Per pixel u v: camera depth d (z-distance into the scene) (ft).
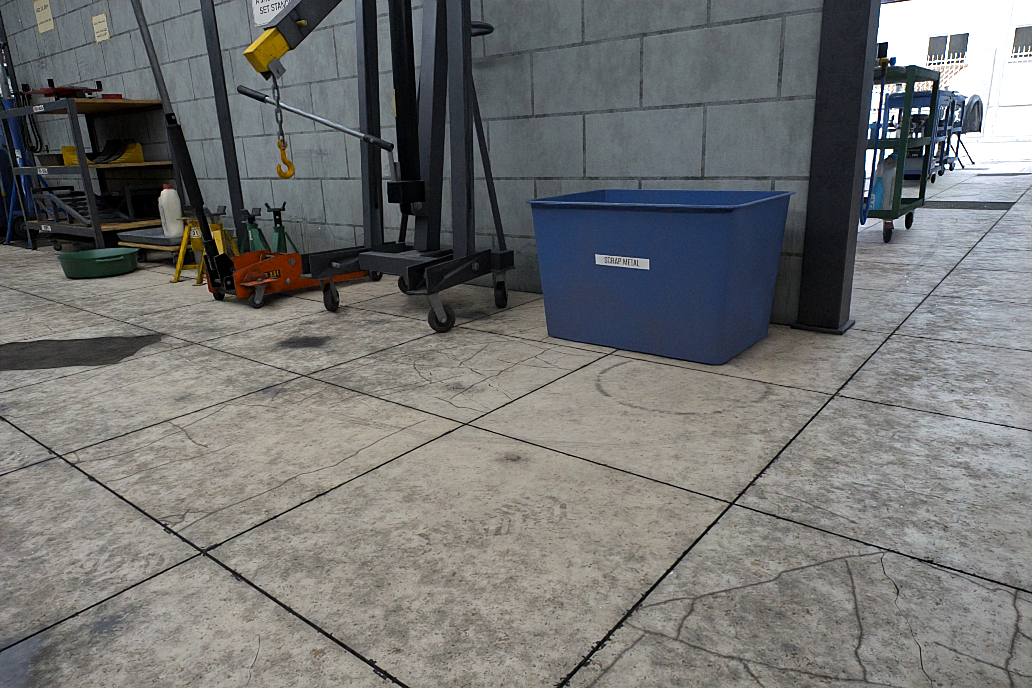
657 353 6.247
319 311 8.563
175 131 8.153
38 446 4.865
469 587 3.116
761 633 2.753
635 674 2.571
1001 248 10.797
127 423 5.217
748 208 5.595
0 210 17.323
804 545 3.322
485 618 2.909
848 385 5.353
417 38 9.240
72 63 16.166
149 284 10.875
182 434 4.966
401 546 3.458
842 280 6.576
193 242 11.089
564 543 3.424
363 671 2.644
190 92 13.192
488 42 8.525
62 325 8.413
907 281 8.809
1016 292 8.008
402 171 7.841
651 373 5.815
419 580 3.182
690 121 7.159
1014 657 2.574
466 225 7.541
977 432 4.448
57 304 9.659
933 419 4.672
